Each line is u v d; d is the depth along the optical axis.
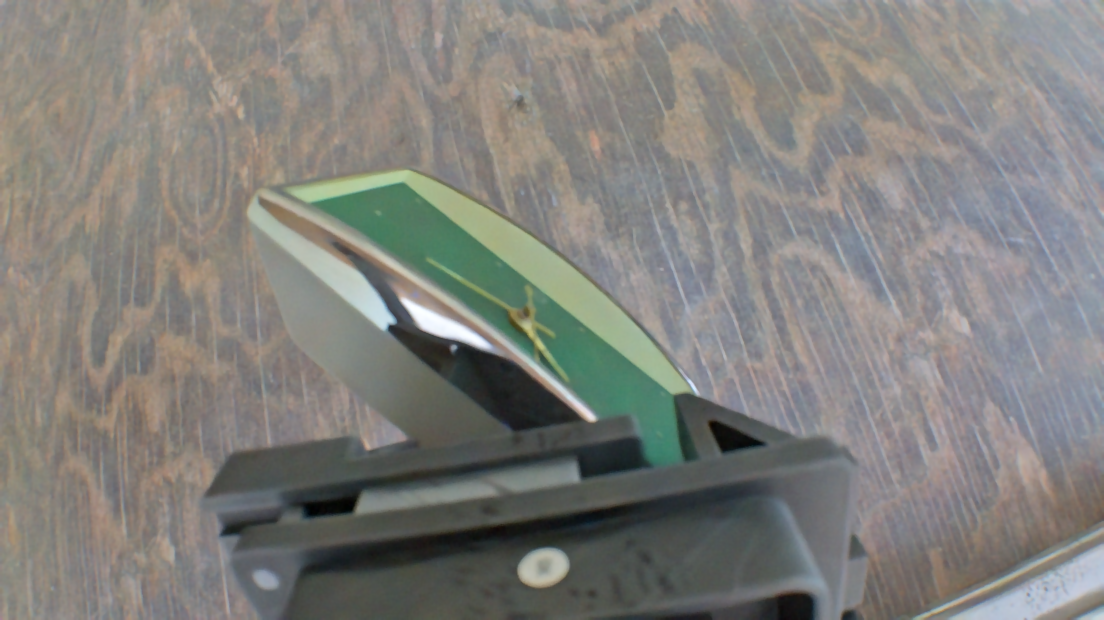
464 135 0.372
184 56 0.442
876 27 0.362
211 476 0.320
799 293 0.311
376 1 0.426
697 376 0.304
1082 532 0.245
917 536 0.263
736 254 0.323
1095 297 0.285
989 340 0.288
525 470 0.111
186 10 0.464
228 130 0.404
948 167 0.323
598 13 0.392
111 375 0.351
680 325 0.314
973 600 0.225
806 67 0.357
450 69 0.392
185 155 0.403
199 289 0.362
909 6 0.365
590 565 0.089
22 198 0.422
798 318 0.306
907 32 0.358
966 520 0.261
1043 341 0.282
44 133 0.444
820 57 0.359
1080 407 0.268
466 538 0.097
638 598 0.082
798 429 0.288
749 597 0.080
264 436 0.324
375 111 0.389
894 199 0.321
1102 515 0.249
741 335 0.308
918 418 0.281
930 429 0.278
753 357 0.303
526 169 0.357
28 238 0.405
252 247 0.367
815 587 0.080
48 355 0.365
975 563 0.254
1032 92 0.332
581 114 0.365
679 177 0.342
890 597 0.256
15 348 0.372
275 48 0.426
